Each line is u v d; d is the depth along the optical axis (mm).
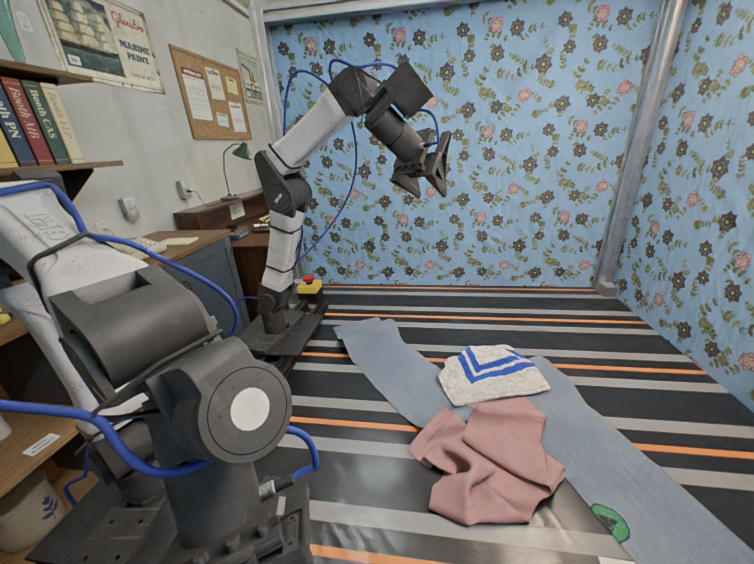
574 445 540
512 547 413
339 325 943
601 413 601
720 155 658
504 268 1109
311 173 1069
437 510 451
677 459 511
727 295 639
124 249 1291
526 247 1069
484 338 844
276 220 686
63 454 1302
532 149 948
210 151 2343
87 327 195
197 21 2199
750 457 508
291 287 811
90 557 387
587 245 1038
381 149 1007
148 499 441
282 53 937
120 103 1649
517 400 614
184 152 2090
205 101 2270
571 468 503
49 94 1147
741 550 396
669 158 797
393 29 876
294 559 202
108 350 197
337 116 562
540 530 429
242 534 209
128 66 1688
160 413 207
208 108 2302
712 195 676
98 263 240
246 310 2010
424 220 1080
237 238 2126
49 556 399
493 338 842
